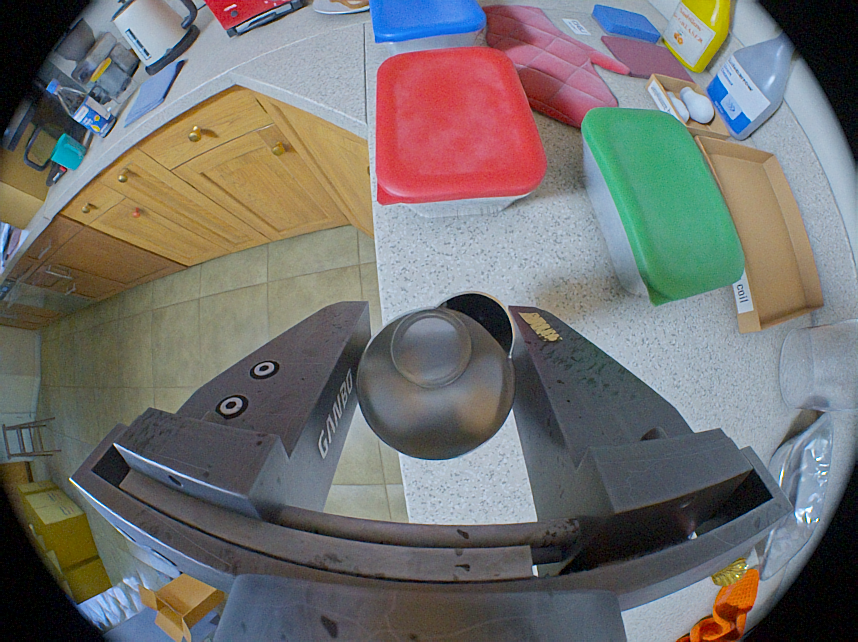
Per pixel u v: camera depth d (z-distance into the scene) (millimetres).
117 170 508
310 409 60
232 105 486
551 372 72
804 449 182
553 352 81
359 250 1269
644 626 185
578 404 61
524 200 278
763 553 144
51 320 1373
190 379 1268
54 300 1053
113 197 595
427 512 244
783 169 217
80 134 436
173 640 663
